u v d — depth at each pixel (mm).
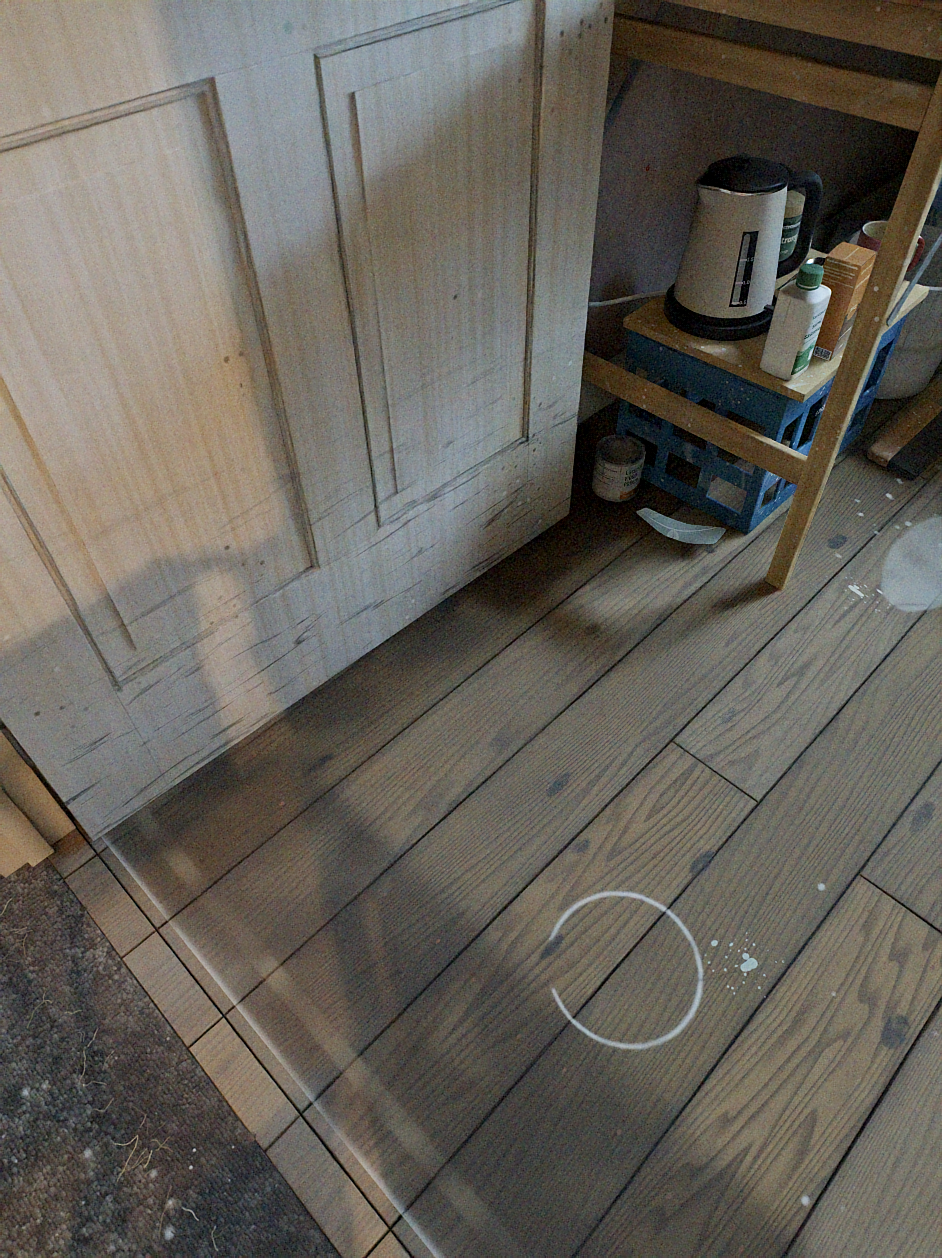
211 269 798
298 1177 882
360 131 826
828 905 1059
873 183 2152
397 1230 852
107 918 1067
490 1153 893
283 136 773
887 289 1018
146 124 693
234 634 1092
